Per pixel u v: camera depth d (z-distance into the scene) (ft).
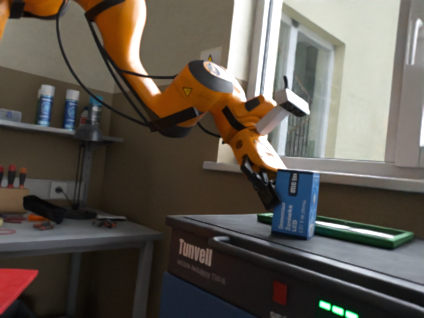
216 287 1.956
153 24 6.080
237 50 4.733
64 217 4.729
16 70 5.764
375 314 1.343
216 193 4.534
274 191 2.015
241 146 2.225
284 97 2.084
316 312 1.513
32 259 6.075
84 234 4.294
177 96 2.282
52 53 6.128
